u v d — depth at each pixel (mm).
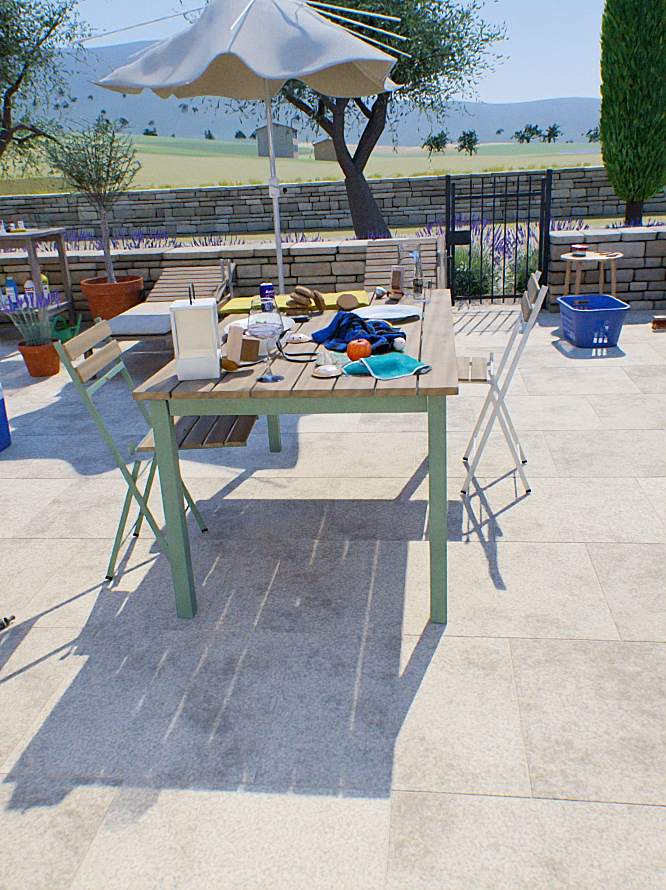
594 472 3449
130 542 3039
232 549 2939
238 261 6890
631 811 1711
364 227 10823
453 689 2115
